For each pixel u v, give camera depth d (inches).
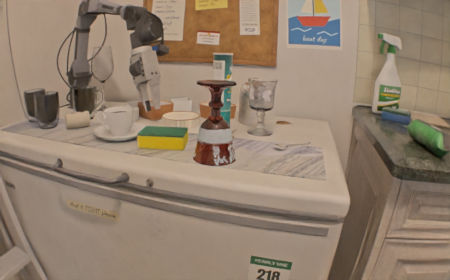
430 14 34.11
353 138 42.04
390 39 32.99
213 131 23.21
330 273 41.78
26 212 29.60
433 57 35.85
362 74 39.88
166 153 25.75
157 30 31.76
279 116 41.83
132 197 23.66
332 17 38.99
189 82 47.42
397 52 37.44
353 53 39.72
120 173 23.20
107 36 48.90
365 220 27.97
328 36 39.96
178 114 37.32
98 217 25.68
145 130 27.38
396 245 22.60
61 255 29.76
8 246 29.45
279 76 43.59
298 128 35.99
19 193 28.99
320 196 19.60
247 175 22.32
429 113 38.30
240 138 30.76
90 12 36.86
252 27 42.13
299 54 41.91
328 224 20.08
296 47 41.65
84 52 40.67
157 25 31.80
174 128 28.33
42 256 31.45
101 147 26.38
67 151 25.16
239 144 28.89
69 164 24.66
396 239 22.35
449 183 18.62
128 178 22.96
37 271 30.21
